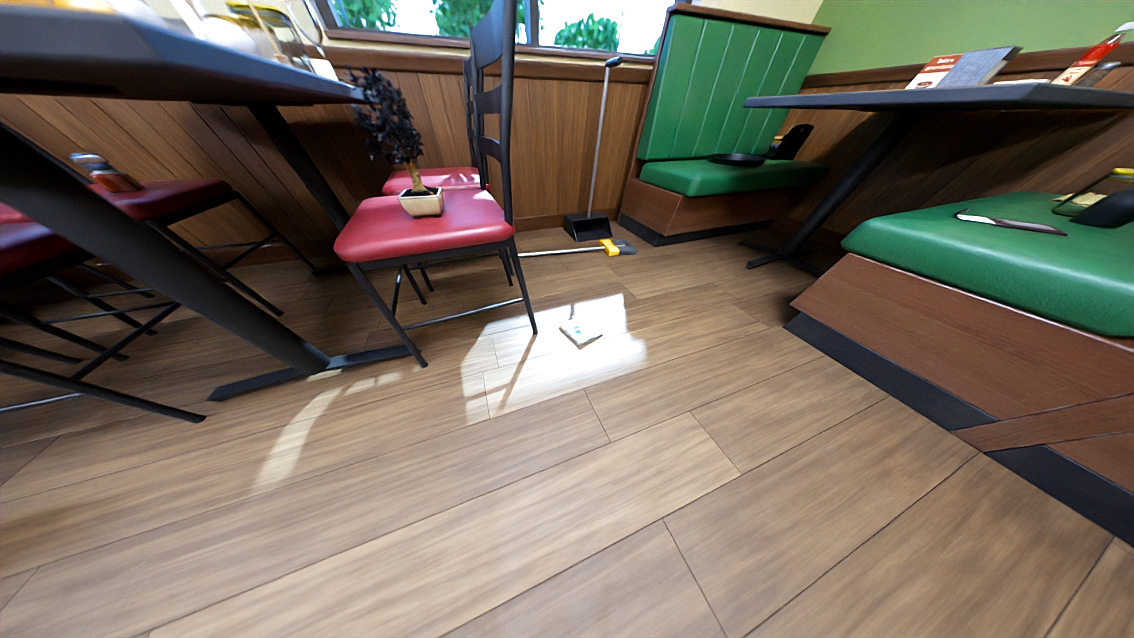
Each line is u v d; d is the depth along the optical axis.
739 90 1.303
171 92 0.439
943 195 1.088
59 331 0.672
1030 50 0.864
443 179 0.862
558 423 0.634
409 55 0.931
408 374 0.750
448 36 0.979
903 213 0.691
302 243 1.279
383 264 0.502
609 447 0.589
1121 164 0.783
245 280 1.162
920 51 1.056
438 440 0.599
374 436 0.605
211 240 1.147
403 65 0.948
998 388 0.543
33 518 0.479
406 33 0.939
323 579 0.419
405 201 0.494
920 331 0.624
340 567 0.430
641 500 0.508
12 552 0.442
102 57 0.185
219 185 0.848
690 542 0.458
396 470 0.548
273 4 0.774
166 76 0.241
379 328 0.909
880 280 0.666
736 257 1.389
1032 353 0.498
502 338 0.873
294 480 0.531
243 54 0.283
